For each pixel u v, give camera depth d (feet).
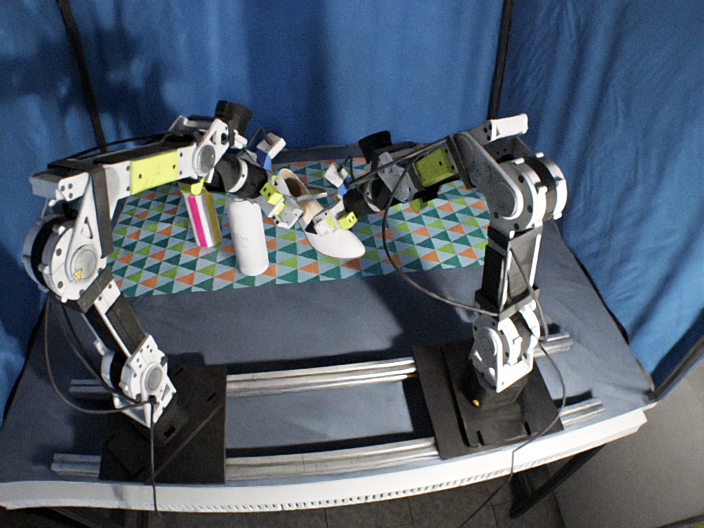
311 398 2.446
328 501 2.075
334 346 2.722
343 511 4.519
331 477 2.091
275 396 2.450
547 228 3.626
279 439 2.248
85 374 2.470
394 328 2.830
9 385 2.295
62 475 1.937
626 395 2.367
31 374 2.418
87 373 2.477
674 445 2.622
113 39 3.385
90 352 2.605
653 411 2.900
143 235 3.522
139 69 3.663
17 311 2.531
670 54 1.964
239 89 4.008
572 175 3.309
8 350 2.320
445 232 3.554
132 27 3.343
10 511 4.106
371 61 4.017
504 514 4.393
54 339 2.659
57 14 2.987
